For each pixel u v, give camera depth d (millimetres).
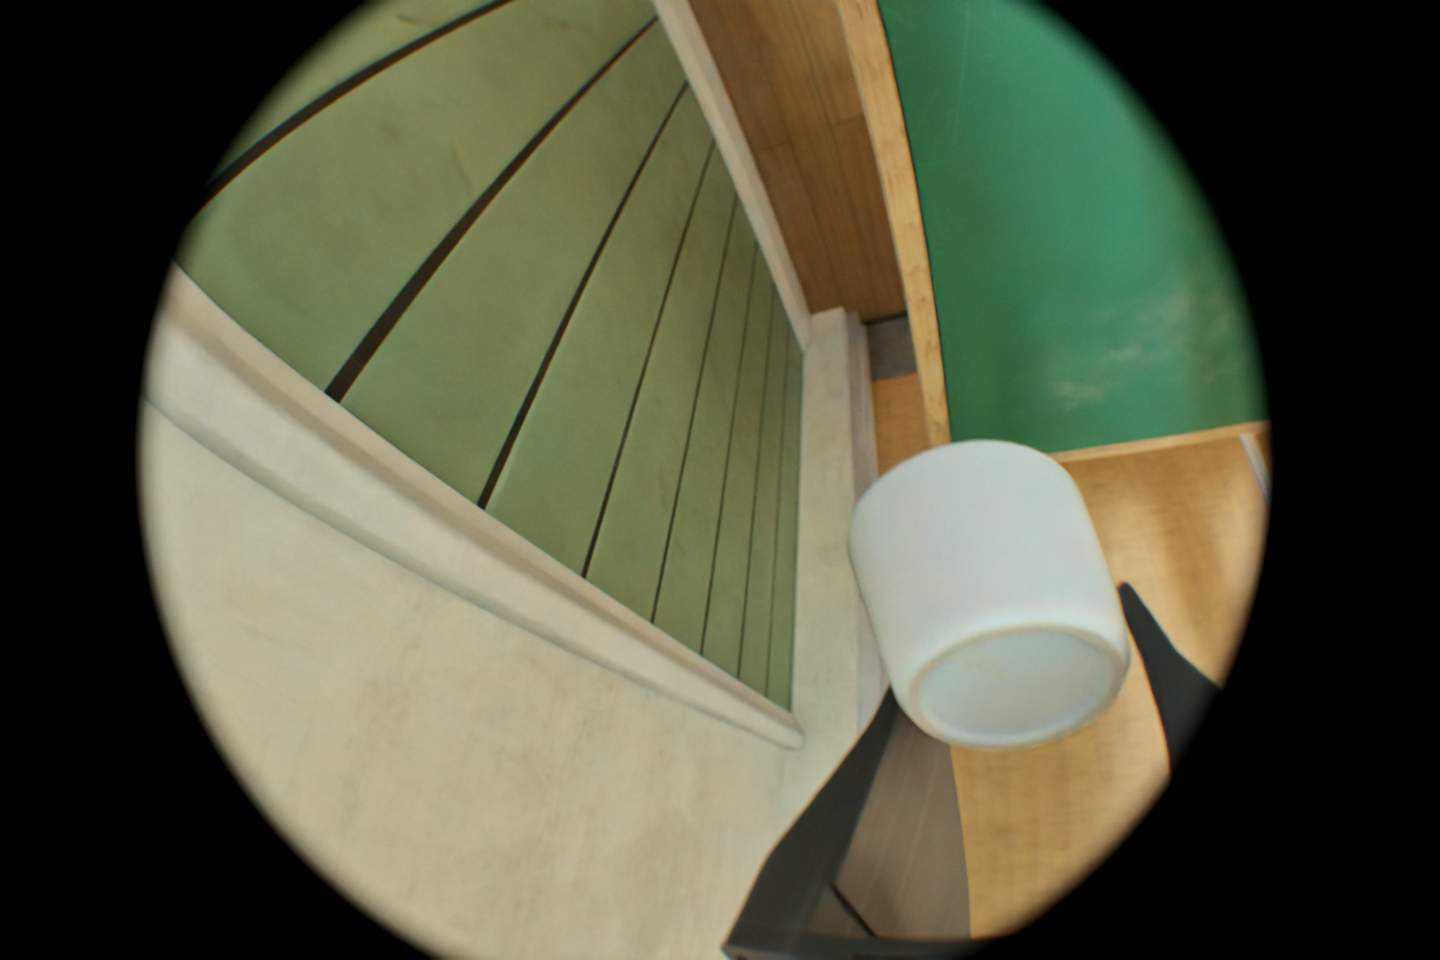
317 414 192
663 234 543
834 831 92
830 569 805
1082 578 88
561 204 382
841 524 844
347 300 219
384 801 200
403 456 230
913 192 284
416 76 263
